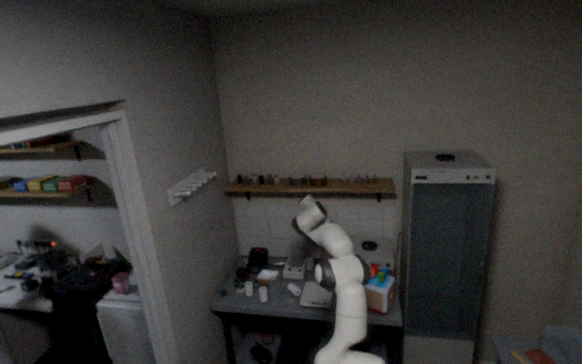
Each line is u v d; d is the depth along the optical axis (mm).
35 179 2398
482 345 2294
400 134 1962
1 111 838
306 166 2135
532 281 2085
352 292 1175
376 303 1767
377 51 1846
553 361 1251
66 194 2262
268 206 2270
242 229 2367
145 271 1455
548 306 2115
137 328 2018
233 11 1819
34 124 976
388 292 1744
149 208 1431
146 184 1402
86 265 2181
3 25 842
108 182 2469
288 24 1891
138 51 1352
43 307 2139
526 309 2150
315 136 2063
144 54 1390
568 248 1977
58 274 2433
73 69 1048
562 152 1825
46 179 2392
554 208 1924
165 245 1535
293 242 2320
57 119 1074
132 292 2109
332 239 1318
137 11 1346
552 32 1663
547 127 1801
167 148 1553
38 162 2536
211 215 1999
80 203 2581
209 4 1596
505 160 1894
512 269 2085
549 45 1683
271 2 1648
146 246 1426
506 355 1425
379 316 1754
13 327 2480
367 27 1819
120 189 1360
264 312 1869
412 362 2009
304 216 1593
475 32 1728
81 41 1078
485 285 2153
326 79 1945
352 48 1866
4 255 2700
